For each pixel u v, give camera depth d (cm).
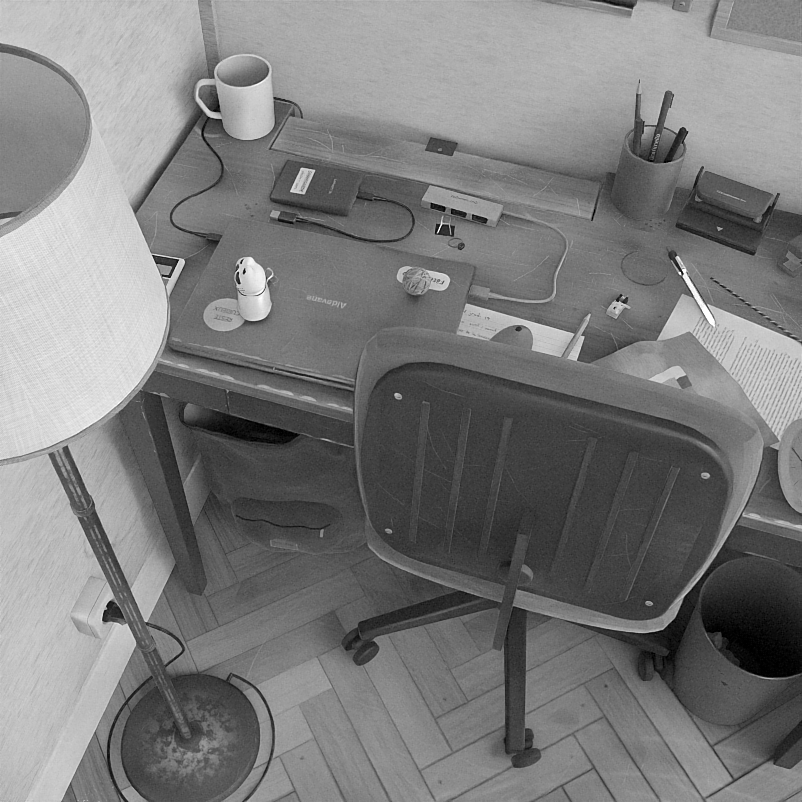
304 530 172.5
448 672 176.0
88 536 109.8
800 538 109.9
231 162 141.8
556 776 165.8
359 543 185.5
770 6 117.2
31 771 151.9
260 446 157.5
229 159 142.1
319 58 144.2
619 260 131.8
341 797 163.3
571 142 142.6
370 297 124.6
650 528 101.6
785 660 167.4
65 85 74.1
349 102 148.8
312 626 180.6
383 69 142.5
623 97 134.4
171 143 145.3
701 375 119.1
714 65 126.8
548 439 97.1
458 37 134.8
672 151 127.4
